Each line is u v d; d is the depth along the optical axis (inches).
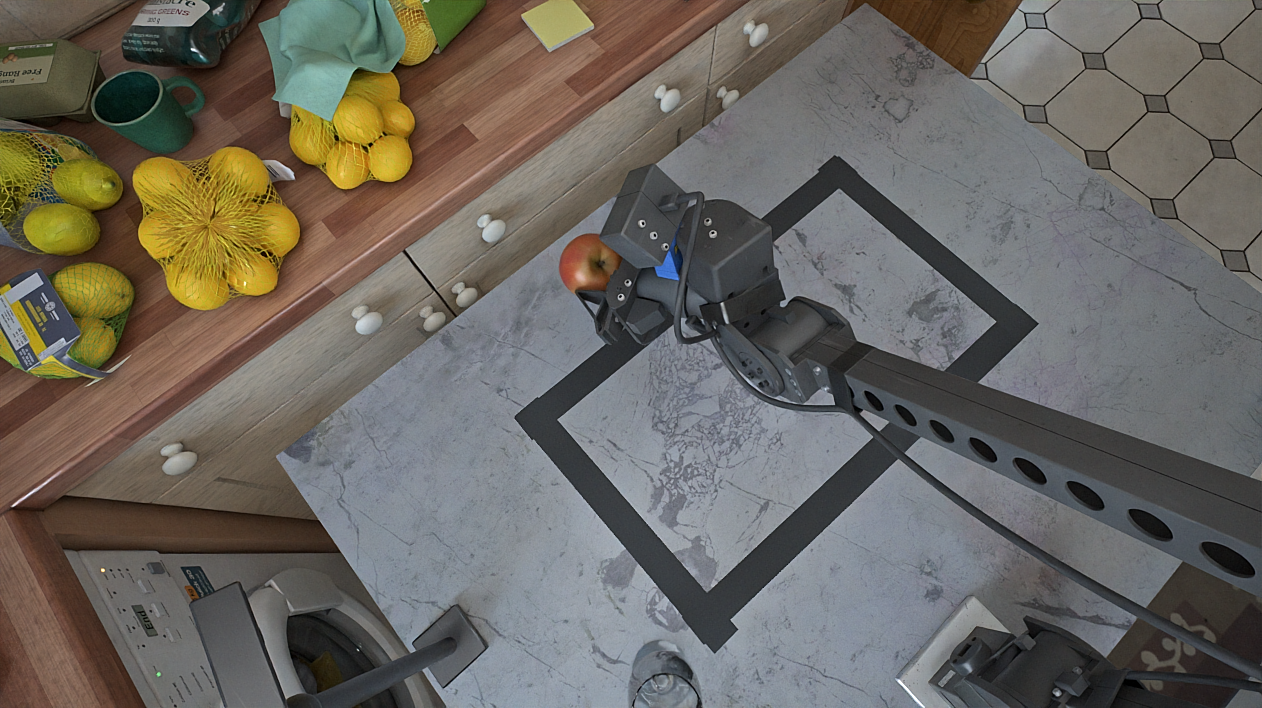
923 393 14.57
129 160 31.67
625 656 26.03
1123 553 27.06
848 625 26.29
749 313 19.54
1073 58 77.50
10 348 26.27
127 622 28.33
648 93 37.78
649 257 18.22
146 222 25.15
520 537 27.70
